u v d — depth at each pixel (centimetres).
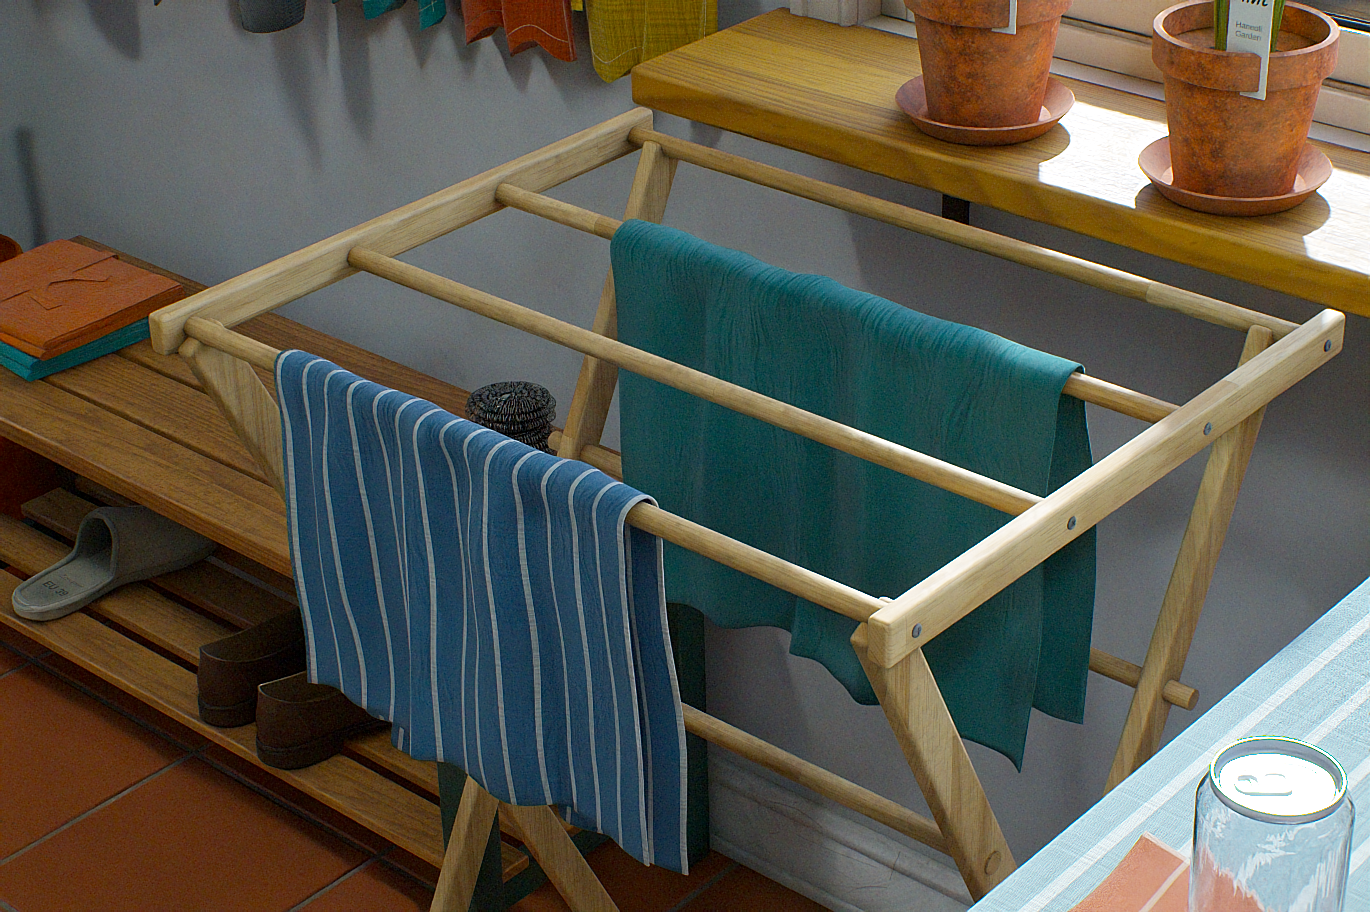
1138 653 225.9
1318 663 143.2
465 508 161.2
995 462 170.5
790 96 205.0
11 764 291.4
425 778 260.6
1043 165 190.9
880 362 172.9
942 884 252.7
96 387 274.4
